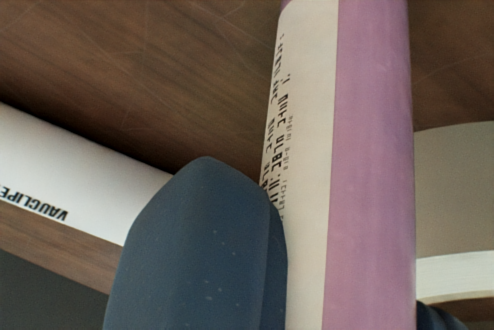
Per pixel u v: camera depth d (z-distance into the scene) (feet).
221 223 0.212
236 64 0.371
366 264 0.221
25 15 0.354
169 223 0.220
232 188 0.226
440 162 0.383
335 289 0.215
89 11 0.348
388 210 0.235
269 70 0.372
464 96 0.371
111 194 0.418
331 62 0.267
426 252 0.356
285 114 0.264
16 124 0.398
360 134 0.248
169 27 0.352
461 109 0.380
